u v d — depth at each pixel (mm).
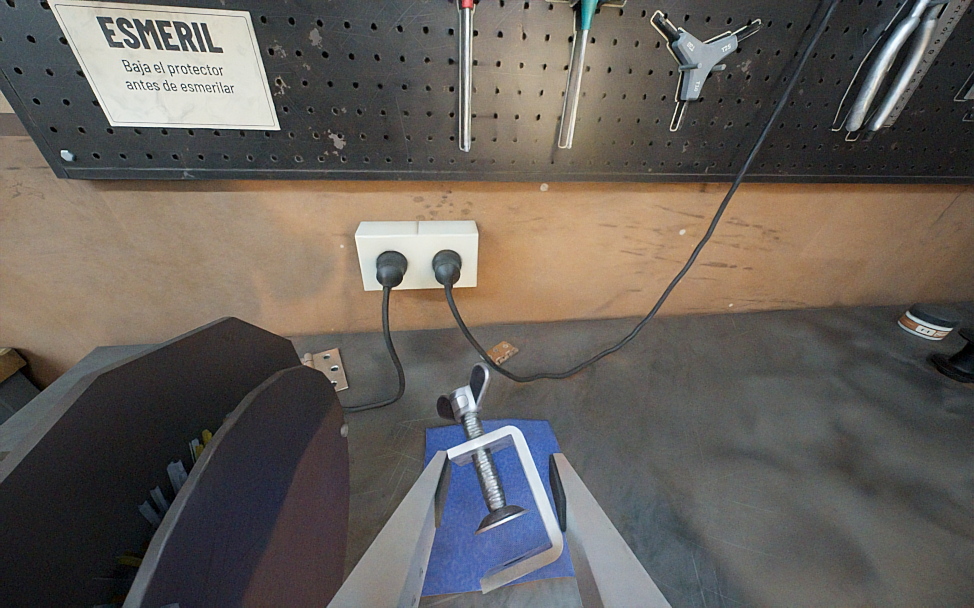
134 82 318
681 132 414
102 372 93
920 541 311
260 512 122
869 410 436
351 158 381
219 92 331
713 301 606
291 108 348
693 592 273
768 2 352
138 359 103
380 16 317
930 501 342
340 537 210
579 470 353
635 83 377
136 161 355
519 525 307
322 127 361
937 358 503
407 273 440
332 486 198
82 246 412
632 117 397
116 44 302
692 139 421
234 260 447
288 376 147
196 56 314
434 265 427
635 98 386
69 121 330
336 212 430
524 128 388
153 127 341
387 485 333
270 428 130
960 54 407
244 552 111
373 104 355
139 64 312
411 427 387
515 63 352
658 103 392
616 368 480
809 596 274
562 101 378
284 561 138
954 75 420
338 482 209
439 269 404
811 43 361
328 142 369
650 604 83
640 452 373
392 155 385
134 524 100
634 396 439
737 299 611
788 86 380
